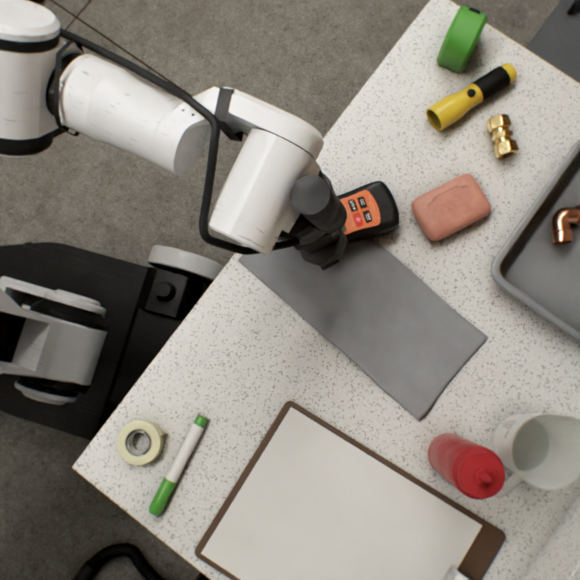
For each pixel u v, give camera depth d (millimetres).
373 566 764
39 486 1693
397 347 802
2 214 1808
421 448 785
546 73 848
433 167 836
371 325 808
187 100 538
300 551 770
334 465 783
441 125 818
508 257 811
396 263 817
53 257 1607
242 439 797
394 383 794
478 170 833
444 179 833
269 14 1860
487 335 802
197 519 785
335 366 805
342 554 767
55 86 554
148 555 1654
